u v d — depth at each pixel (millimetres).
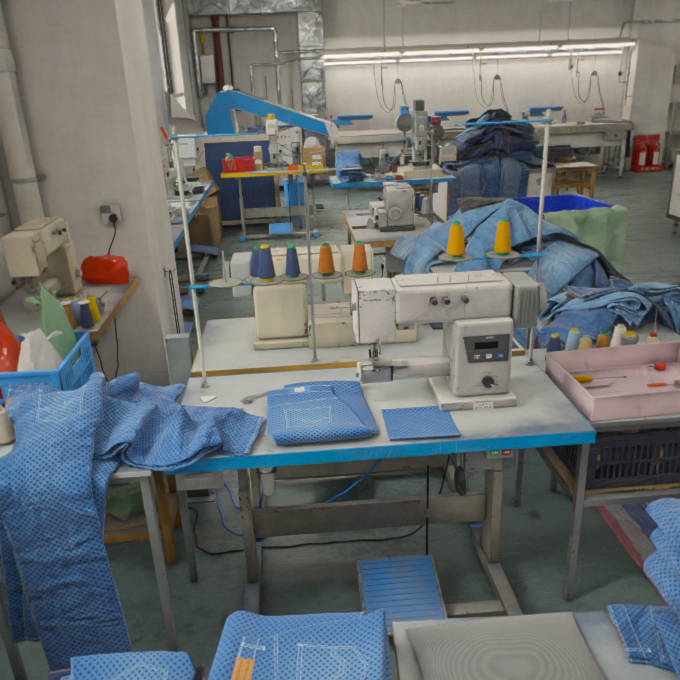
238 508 2851
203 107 10928
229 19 10488
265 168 7632
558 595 2356
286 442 1854
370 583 2276
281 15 10523
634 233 7300
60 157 3216
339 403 2047
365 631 1497
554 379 2310
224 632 1537
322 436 1851
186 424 1908
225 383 2280
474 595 2371
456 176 7006
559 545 2601
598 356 2392
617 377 2311
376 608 2196
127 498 2549
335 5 10530
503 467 3124
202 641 2224
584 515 2768
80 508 1770
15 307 3026
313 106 10825
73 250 3047
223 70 10749
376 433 1892
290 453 1845
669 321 2853
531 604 2321
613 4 10833
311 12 10324
